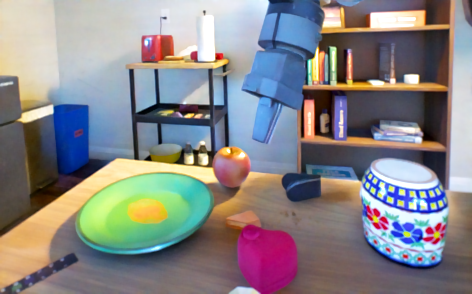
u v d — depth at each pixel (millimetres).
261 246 302
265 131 395
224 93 2069
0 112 1498
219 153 497
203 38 1752
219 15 2092
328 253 338
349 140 1667
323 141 1675
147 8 2250
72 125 2232
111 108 2423
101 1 2363
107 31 2370
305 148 1976
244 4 2034
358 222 392
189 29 2166
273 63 383
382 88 1564
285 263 293
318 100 1925
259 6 2006
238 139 2130
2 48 2056
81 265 332
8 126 1540
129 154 2394
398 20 1593
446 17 1484
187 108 2037
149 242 346
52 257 345
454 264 314
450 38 1454
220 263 328
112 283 305
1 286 304
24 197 1624
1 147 1501
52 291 297
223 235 376
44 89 2401
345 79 1734
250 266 294
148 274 316
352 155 1893
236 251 346
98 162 2424
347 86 1615
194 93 2198
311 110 1710
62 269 326
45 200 1849
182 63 1786
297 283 298
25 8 2237
